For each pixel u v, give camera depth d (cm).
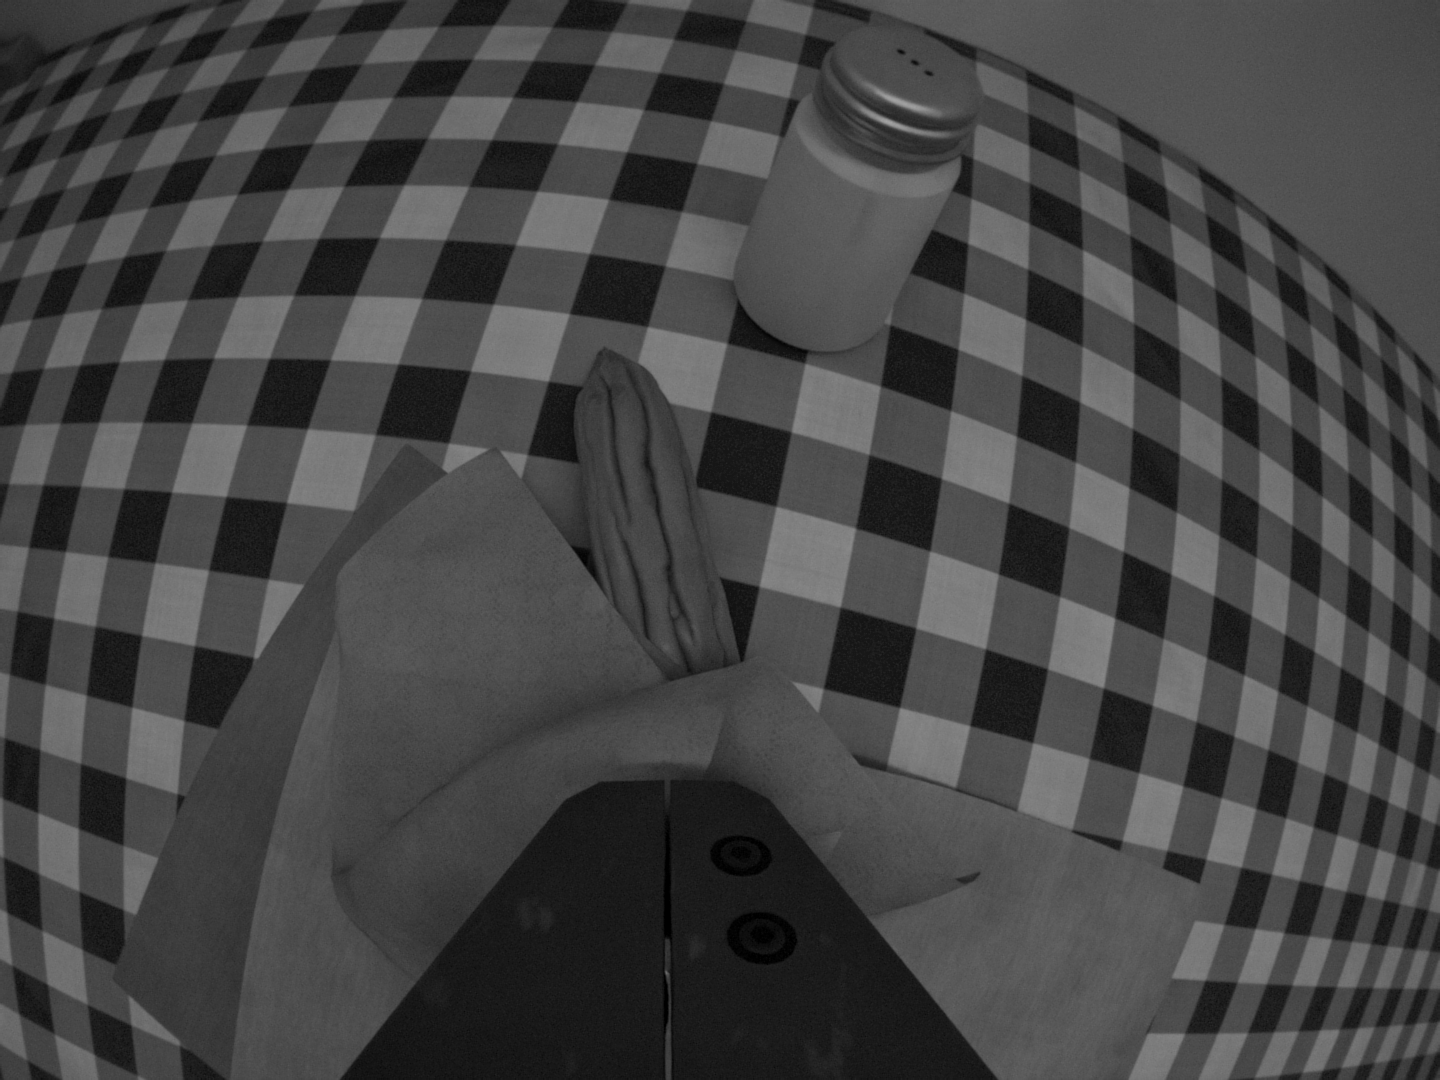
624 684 17.2
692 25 17.7
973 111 9.2
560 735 13.7
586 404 17.1
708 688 13.0
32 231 16.2
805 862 8.6
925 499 20.7
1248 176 18.1
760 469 20.3
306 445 19.2
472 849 15.4
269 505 19.4
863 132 10.3
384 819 20.2
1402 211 13.3
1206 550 21.6
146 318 17.8
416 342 19.1
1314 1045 25.3
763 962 7.1
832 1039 6.3
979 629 21.3
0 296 16.5
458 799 15.3
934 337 20.1
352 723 19.1
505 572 18.5
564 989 6.8
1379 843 24.1
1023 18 15.4
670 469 17.0
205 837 20.3
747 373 19.9
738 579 20.7
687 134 18.5
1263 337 20.7
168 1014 20.8
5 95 13.6
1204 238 19.9
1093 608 21.5
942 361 20.2
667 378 19.8
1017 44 17.1
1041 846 21.9
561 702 18.2
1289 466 21.5
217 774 20.1
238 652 19.9
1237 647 22.1
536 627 18.3
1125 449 20.9
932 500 20.8
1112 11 12.9
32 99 14.2
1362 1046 25.9
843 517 20.7
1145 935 23.0
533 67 17.6
